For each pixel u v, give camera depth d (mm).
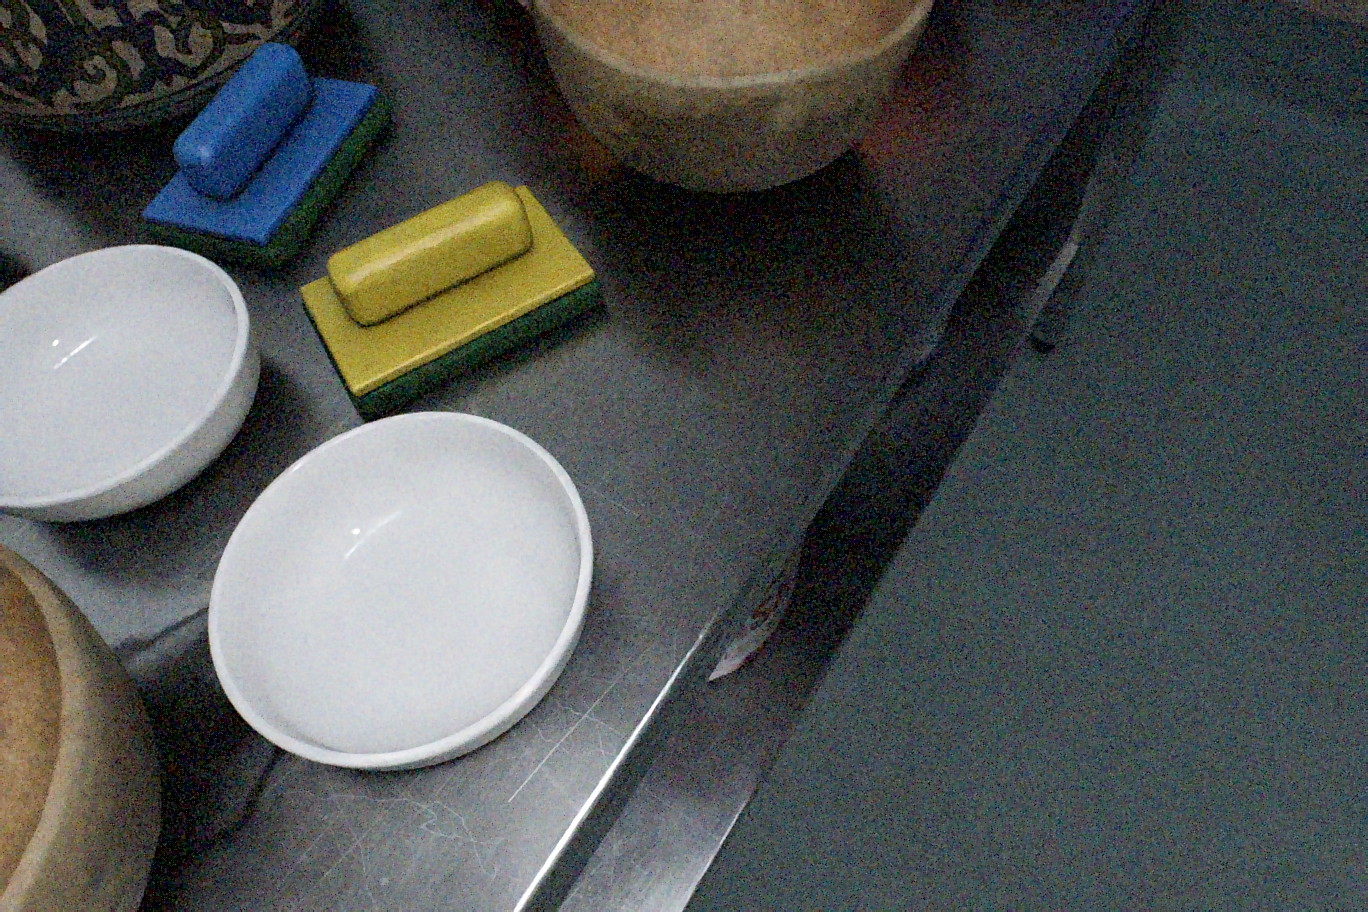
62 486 360
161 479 332
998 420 1355
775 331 384
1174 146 1620
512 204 365
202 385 383
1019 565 1235
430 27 511
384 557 336
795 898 1046
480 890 280
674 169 375
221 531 352
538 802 292
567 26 346
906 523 1029
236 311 356
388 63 496
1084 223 1191
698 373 375
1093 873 1038
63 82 428
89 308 390
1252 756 1090
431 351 366
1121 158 1095
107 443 371
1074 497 1281
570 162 446
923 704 1148
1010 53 465
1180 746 1102
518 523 335
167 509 359
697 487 348
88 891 220
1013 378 1391
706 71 456
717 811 885
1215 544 1231
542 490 326
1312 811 1055
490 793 295
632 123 358
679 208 425
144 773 250
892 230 408
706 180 379
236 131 406
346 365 364
